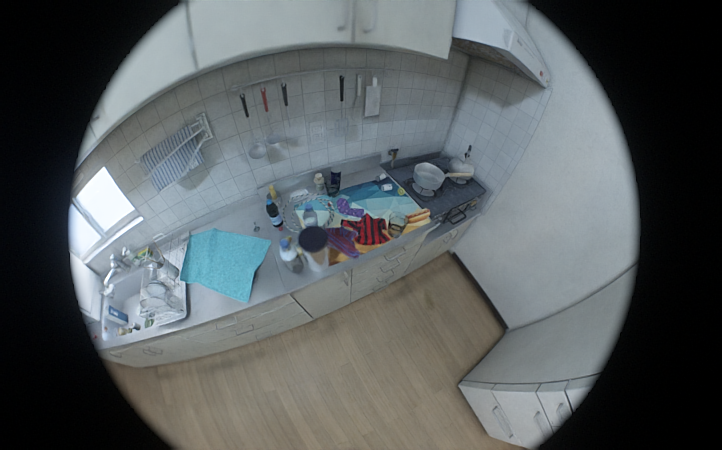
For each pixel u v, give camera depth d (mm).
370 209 981
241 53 249
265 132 735
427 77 834
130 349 431
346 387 1073
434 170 1087
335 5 233
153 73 150
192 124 492
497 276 1297
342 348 1266
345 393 1042
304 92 676
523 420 361
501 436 485
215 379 954
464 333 1308
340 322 1396
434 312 1445
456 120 1167
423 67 771
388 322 1402
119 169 365
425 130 1176
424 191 1090
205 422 652
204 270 705
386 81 784
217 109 536
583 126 356
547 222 779
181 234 801
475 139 1096
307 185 1079
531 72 346
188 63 196
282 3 188
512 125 785
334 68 617
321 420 887
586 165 425
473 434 693
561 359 373
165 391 688
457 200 1067
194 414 664
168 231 760
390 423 877
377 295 1547
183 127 493
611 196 310
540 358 532
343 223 913
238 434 676
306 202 1001
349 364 1189
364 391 1055
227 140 661
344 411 947
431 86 895
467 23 294
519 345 852
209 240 793
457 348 1232
